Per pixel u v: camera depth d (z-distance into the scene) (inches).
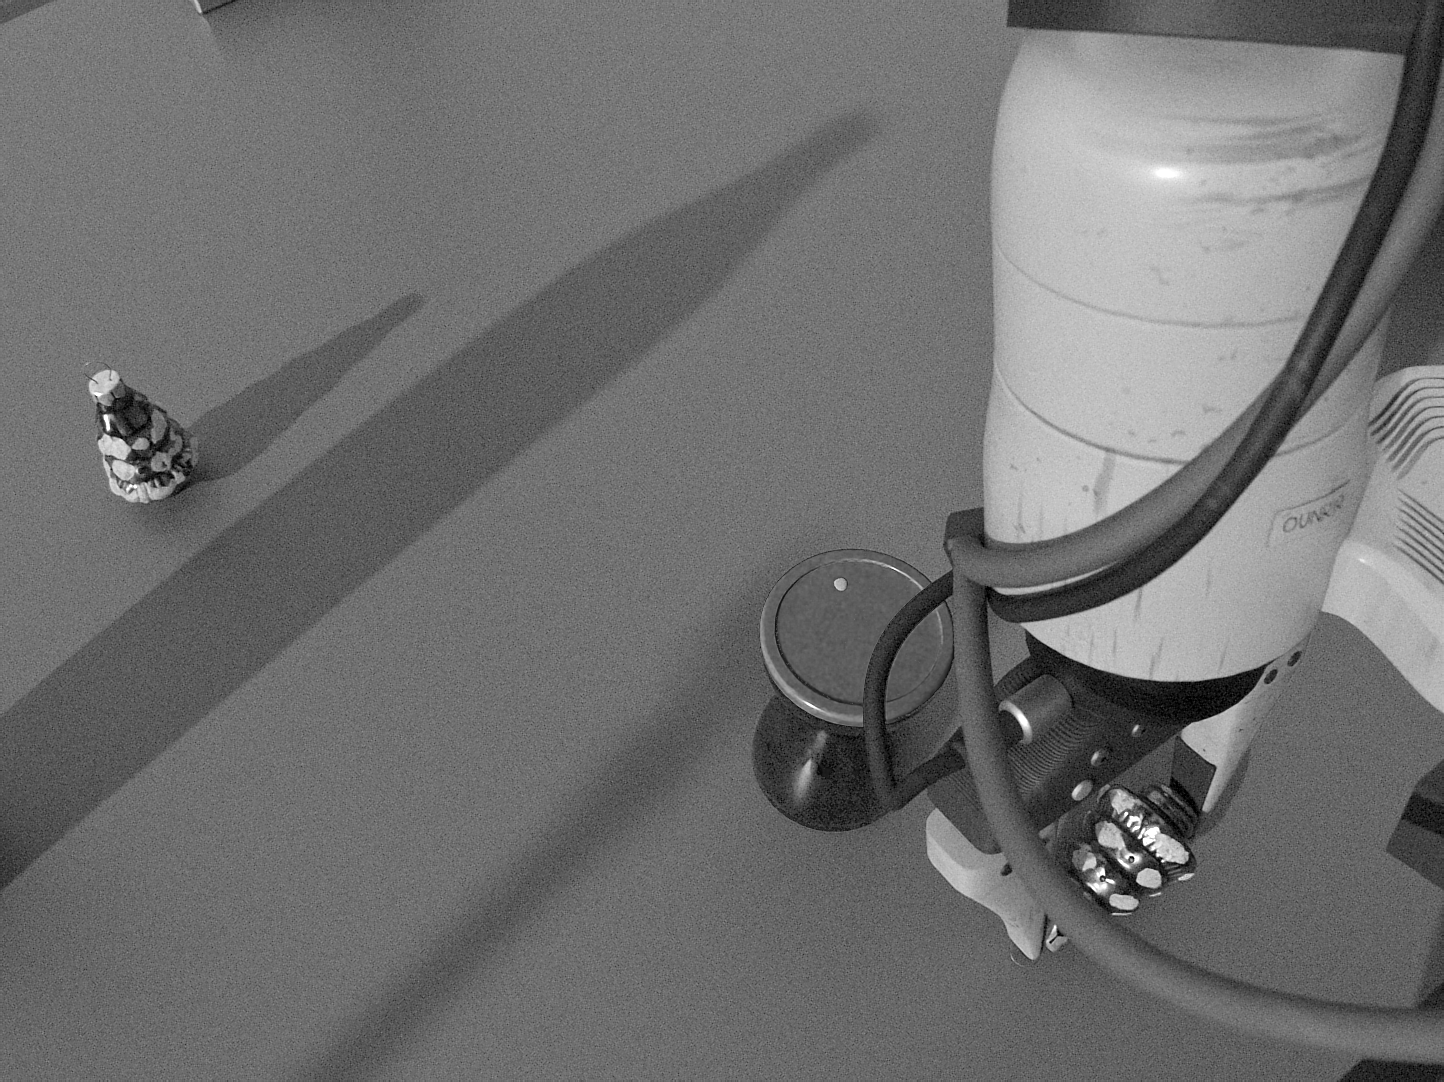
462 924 13.36
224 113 22.03
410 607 15.71
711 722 14.73
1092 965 12.98
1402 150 5.55
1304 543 7.60
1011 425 8.15
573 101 21.81
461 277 19.17
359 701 14.95
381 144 21.24
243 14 24.11
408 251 19.56
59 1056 12.45
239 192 20.62
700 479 16.80
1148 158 5.99
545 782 14.32
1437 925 13.04
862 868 13.68
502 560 16.10
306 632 15.51
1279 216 5.90
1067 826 13.90
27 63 23.56
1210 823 13.86
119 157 21.41
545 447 17.16
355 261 19.46
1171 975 6.30
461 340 18.38
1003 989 12.86
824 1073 12.41
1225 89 5.92
